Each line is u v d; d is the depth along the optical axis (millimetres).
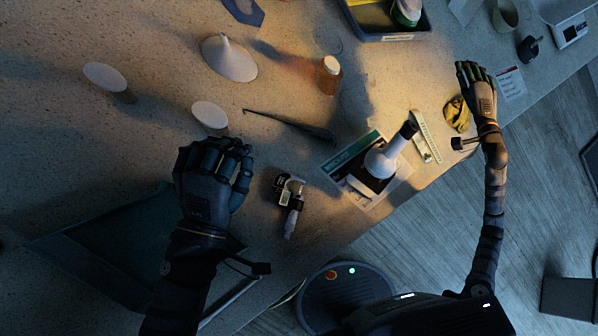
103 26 459
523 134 2283
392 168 608
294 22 620
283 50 610
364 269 1349
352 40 696
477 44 939
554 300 2409
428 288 1803
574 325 2948
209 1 534
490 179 709
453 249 1910
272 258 619
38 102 425
